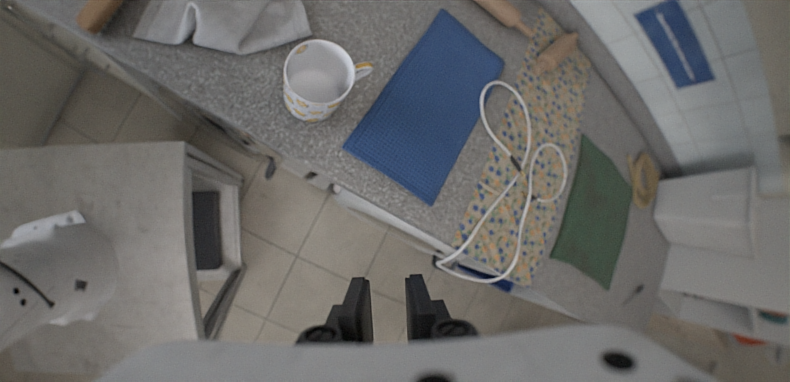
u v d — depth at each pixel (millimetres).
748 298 508
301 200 1263
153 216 397
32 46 578
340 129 399
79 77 904
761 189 541
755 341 837
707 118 516
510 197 498
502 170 492
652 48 478
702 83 453
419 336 81
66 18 259
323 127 391
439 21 449
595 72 618
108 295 357
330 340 72
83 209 353
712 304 882
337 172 397
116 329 365
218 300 699
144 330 383
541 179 527
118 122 985
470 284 1555
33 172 317
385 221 752
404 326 1421
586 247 579
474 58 472
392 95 418
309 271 1270
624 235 644
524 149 512
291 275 1243
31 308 194
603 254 607
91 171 358
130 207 383
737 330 741
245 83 355
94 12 250
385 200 420
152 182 396
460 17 471
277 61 369
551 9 544
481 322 1586
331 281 1302
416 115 432
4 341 157
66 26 261
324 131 391
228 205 1025
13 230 302
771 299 452
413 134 430
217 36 318
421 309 83
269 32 357
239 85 353
